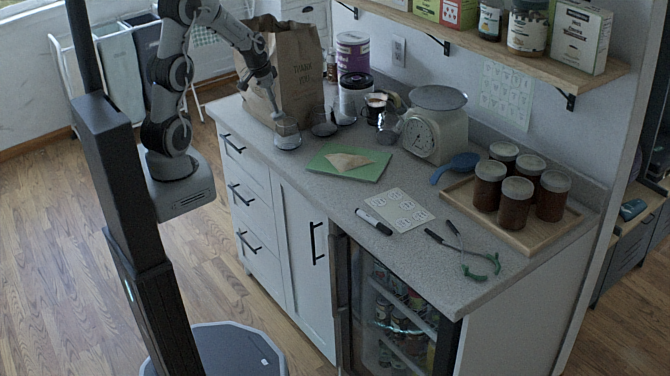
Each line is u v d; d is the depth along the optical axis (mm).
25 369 2211
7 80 3477
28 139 3771
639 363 2144
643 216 2258
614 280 2420
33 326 2425
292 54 1800
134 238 1326
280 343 2356
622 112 1363
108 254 2853
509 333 1510
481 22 1377
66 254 2857
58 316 2483
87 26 1278
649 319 2339
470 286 1317
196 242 2919
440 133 1677
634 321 2340
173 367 1593
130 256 1349
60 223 3085
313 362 2269
